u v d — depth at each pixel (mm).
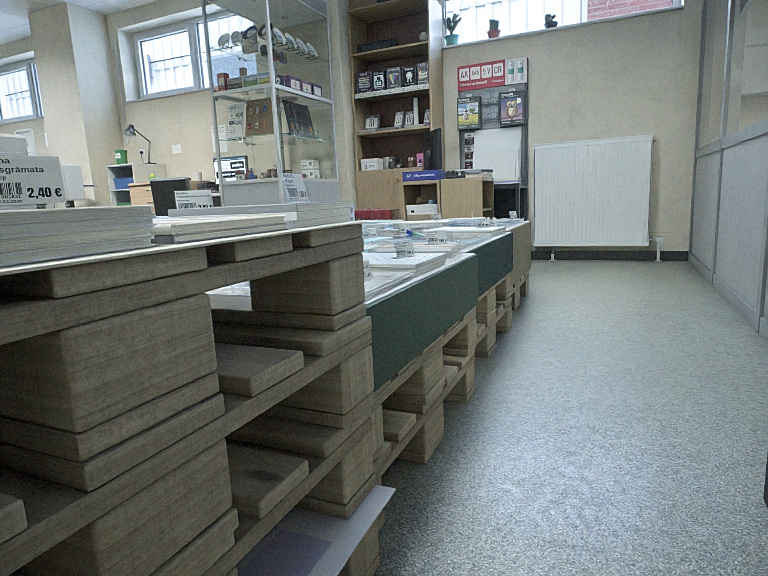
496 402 1506
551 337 2140
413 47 4387
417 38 4625
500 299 2232
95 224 386
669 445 1211
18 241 336
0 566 314
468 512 993
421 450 1175
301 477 632
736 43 2800
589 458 1170
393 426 1057
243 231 536
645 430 1291
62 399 361
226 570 511
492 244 1882
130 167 6187
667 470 1106
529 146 4412
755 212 2205
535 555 868
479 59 4455
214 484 485
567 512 979
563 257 4447
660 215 4094
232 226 518
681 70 3866
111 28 6137
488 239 1941
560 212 4312
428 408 1188
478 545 899
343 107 4529
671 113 3941
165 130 6071
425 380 1149
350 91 4636
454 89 4589
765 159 2082
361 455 788
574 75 4171
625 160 4043
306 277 702
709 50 3725
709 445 1203
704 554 851
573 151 4187
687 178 3973
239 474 617
